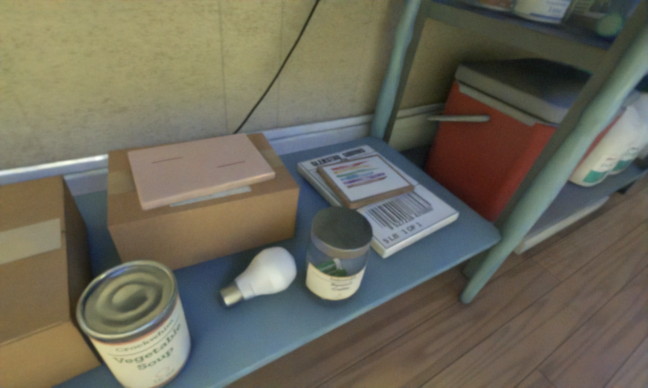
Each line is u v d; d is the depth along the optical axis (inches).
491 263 23.44
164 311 10.44
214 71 22.41
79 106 19.53
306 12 23.26
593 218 38.86
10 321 10.30
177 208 14.87
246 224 17.16
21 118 18.42
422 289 27.43
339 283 14.77
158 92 21.35
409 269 18.82
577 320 26.92
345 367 21.60
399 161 28.38
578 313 27.50
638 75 14.74
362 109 32.02
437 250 20.33
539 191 19.24
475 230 22.32
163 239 15.25
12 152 19.18
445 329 24.74
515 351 24.04
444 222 21.64
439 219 21.54
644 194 44.99
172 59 20.61
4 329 10.09
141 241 14.75
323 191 22.71
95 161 21.50
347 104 30.60
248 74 23.80
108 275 11.28
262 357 13.92
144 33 19.01
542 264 31.61
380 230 19.98
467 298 26.37
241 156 18.06
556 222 32.02
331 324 15.53
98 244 17.47
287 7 22.36
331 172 23.46
